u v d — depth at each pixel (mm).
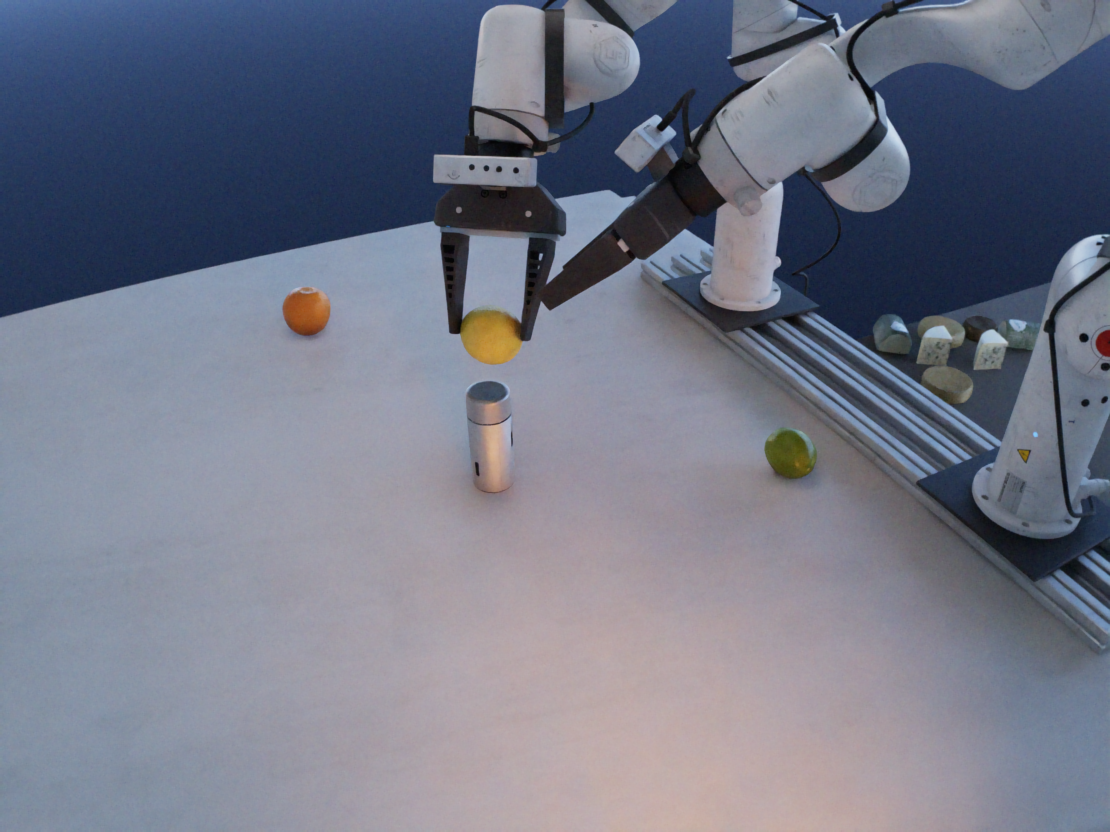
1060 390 766
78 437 1056
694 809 645
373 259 1498
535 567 870
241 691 735
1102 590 808
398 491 970
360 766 676
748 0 1007
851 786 657
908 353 2697
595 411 1102
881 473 994
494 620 811
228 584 845
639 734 705
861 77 648
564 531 915
